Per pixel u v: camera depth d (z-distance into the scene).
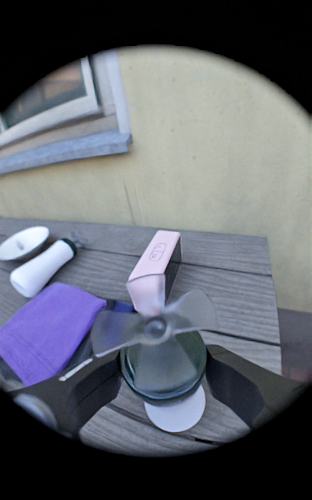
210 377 0.103
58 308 0.321
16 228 0.713
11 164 0.604
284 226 0.439
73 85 0.433
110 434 0.182
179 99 0.354
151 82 0.349
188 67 0.308
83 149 0.471
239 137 0.360
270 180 0.389
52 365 0.235
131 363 0.103
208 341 0.262
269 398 0.059
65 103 0.501
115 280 0.392
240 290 0.327
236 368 0.086
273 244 0.481
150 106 0.382
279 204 0.413
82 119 0.501
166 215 0.551
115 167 0.511
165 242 0.327
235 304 0.305
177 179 0.470
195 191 0.473
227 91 0.314
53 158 0.524
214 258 0.405
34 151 0.594
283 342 0.727
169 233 0.349
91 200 0.622
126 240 0.515
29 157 0.574
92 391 0.085
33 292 0.356
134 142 0.448
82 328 0.271
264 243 0.422
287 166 0.357
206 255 0.417
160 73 0.332
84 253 0.491
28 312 0.319
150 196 0.530
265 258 0.382
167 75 0.330
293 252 0.471
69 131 0.538
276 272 0.531
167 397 0.088
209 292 0.334
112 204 0.600
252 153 0.370
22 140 0.622
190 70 0.311
